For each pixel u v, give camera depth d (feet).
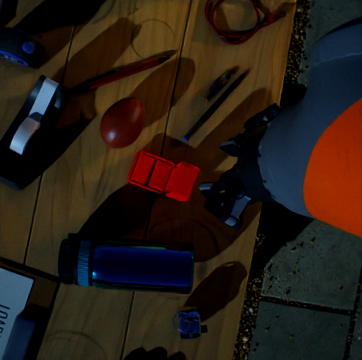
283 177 1.519
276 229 5.520
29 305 2.811
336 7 5.732
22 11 2.915
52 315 2.832
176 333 2.890
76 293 2.852
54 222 2.864
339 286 5.544
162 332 2.883
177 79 2.975
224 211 1.933
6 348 2.749
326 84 1.298
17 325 2.760
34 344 2.801
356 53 1.263
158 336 2.879
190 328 2.753
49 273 2.845
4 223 2.838
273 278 5.486
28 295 2.808
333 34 1.310
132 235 2.900
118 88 2.941
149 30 2.977
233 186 1.984
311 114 1.318
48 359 2.815
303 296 5.502
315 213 1.456
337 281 5.545
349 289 5.552
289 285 5.496
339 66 1.284
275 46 3.041
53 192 2.873
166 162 2.911
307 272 5.522
